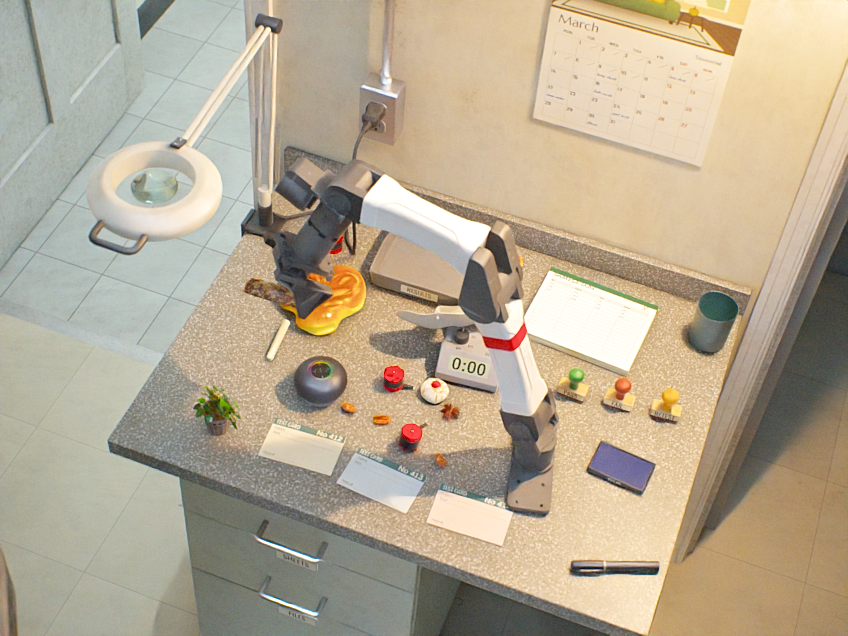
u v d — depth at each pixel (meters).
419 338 2.364
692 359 2.370
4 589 1.766
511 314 1.967
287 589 2.417
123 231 1.918
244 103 4.046
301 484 2.150
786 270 2.340
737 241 2.347
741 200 2.279
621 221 2.412
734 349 2.541
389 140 2.408
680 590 3.046
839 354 3.536
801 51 2.032
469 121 2.374
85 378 3.336
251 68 2.456
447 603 2.789
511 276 1.950
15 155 3.464
